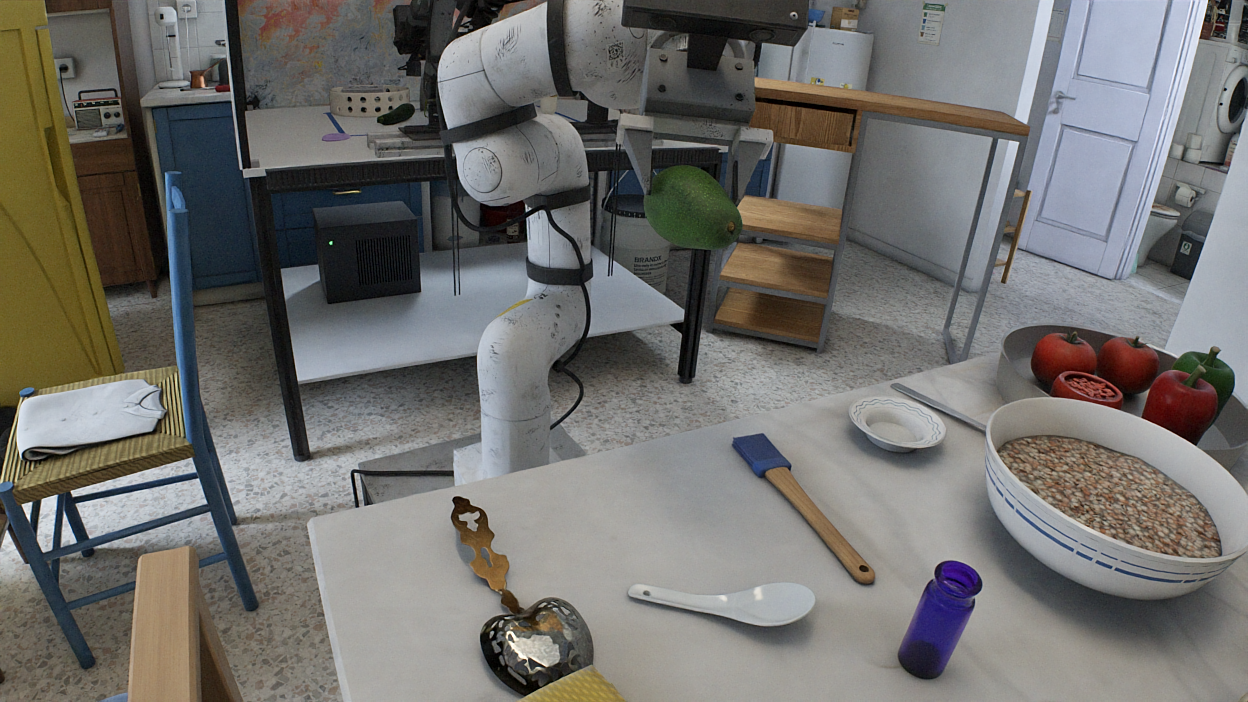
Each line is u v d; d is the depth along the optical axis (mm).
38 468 1104
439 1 1592
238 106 1465
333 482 1855
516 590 511
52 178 1742
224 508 1309
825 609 508
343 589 497
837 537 569
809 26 3570
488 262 2792
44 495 1077
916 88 3613
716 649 471
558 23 556
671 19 445
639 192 3520
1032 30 2945
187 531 1628
